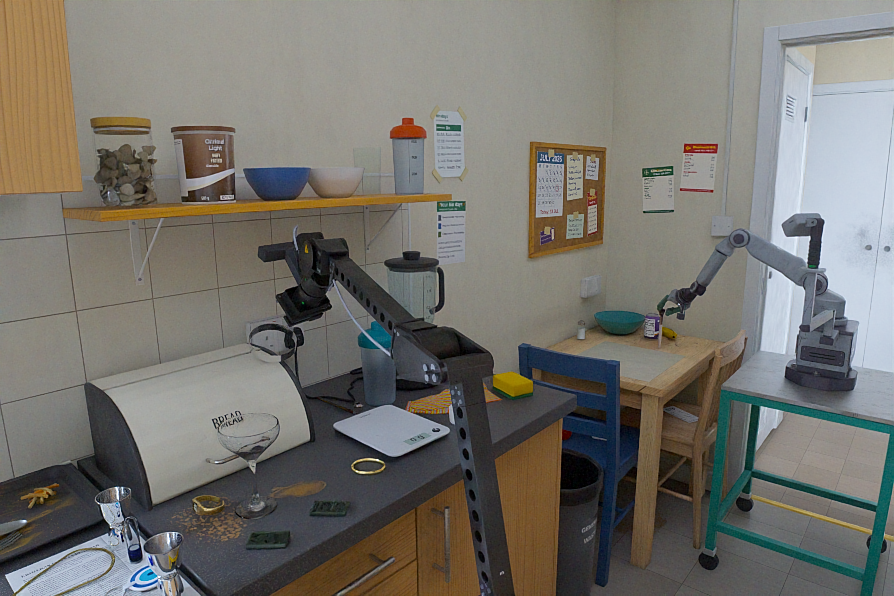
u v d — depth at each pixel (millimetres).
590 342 2565
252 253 1404
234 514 966
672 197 2627
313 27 1453
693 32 2452
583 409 2890
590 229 2689
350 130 1584
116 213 962
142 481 964
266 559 849
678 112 2550
